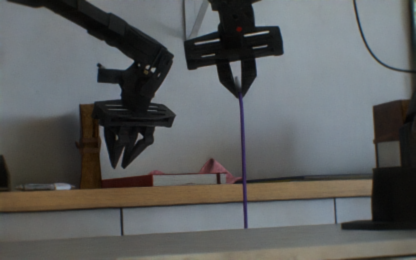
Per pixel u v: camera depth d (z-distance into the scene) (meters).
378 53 2.086
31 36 1.725
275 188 1.381
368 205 1.468
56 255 0.798
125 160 1.392
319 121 1.994
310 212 1.418
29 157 1.698
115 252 0.805
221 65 1.230
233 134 1.895
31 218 1.221
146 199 1.285
